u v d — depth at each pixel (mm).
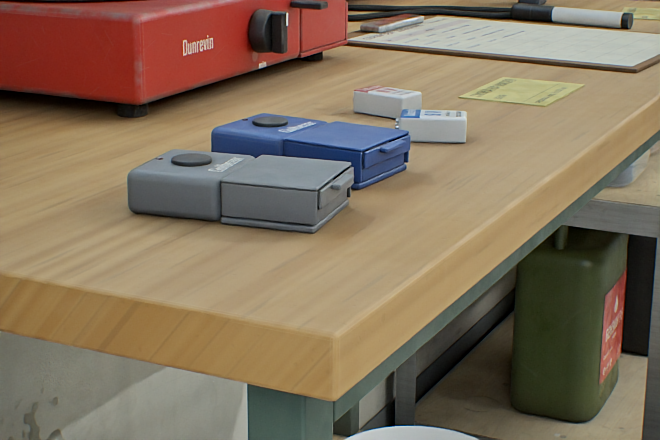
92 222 673
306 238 648
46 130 882
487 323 2645
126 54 892
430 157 816
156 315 561
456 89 1038
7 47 937
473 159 811
